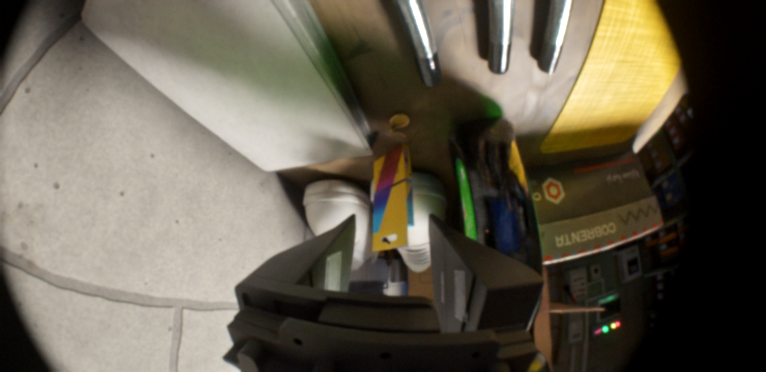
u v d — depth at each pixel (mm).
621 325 653
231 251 215
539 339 261
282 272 63
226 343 173
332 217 280
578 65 98
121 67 116
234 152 241
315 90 139
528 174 228
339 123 168
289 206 334
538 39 95
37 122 54
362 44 127
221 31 99
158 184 150
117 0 66
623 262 921
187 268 161
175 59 112
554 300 1200
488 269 54
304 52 112
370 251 409
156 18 84
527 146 196
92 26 73
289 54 113
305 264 69
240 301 56
